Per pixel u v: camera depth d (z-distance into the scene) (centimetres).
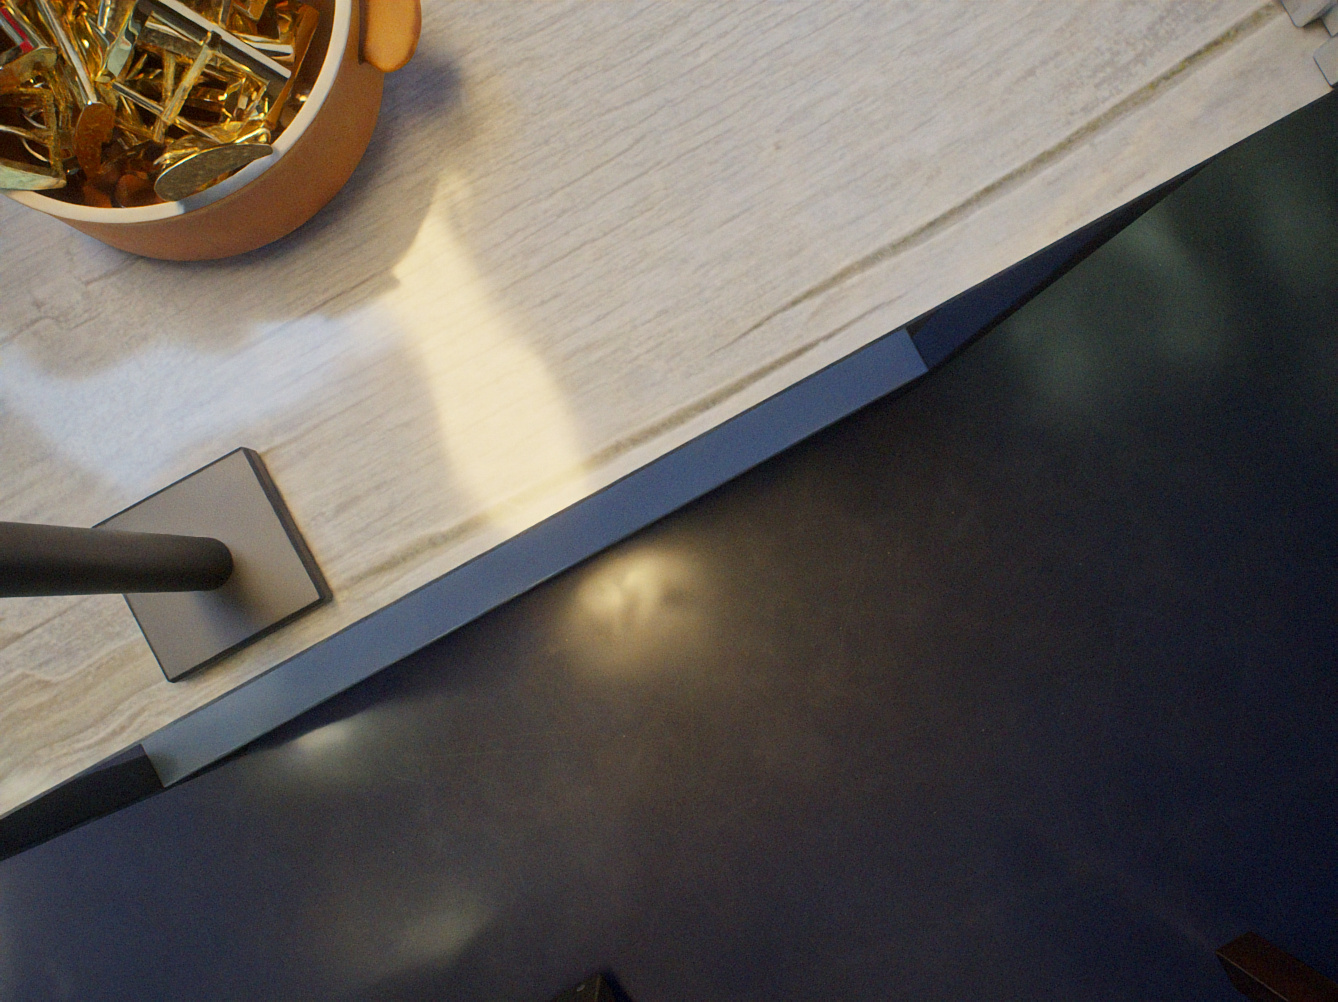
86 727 42.2
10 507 42.5
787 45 43.3
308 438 42.7
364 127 40.4
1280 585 128.8
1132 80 43.3
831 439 129.5
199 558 38.4
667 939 127.0
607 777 127.8
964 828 127.5
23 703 42.2
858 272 43.0
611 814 127.6
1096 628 128.5
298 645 42.3
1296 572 128.8
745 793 127.7
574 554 105.9
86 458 42.6
